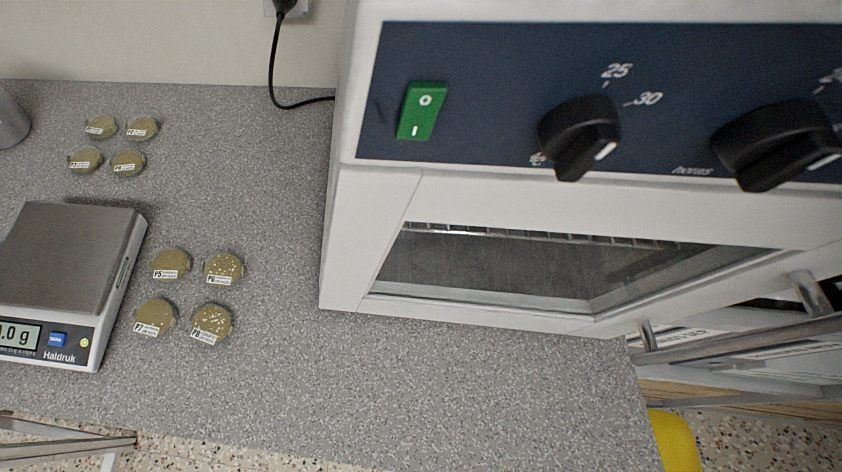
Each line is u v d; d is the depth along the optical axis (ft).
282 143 2.022
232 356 1.505
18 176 2.058
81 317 1.497
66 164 2.073
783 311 1.613
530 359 1.413
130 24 2.066
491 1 0.395
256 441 1.355
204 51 2.157
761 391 2.617
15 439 4.193
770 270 0.788
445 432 1.322
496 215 0.743
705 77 0.431
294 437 1.351
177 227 1.819
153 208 1.884
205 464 3.932
